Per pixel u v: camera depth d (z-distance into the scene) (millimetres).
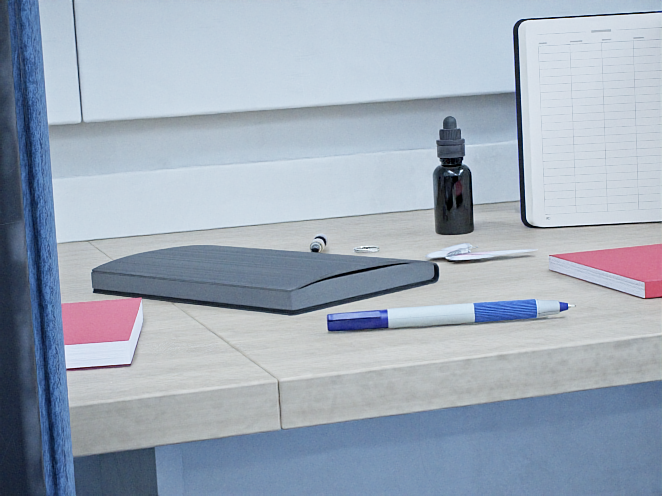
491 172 1575
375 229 1426
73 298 1127
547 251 1224
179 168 1485
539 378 863
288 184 1515
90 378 848
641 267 1045
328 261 1075
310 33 1477
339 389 830
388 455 1534
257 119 1521
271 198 1512
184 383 822
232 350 902
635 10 1572
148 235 1481
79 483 1448
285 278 1029
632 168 1351
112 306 988
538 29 1338
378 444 1530
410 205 1554
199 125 1505
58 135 1467
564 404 1584
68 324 931
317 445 1511
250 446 1492
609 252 1122
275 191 1512
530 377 862
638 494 1620
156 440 804
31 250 675
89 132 1475
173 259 1136
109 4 1420
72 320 944
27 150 668
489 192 1577
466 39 1523
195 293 1068
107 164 1483
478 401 854
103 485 1444
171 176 1481
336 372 829
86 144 1475
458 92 1527
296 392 823
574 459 1594
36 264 678
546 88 1344
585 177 1353
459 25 1519
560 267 1109
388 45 1501
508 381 858
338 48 1487
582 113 1346
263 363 861
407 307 938
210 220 1496
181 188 1485
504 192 1582
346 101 1495
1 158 635
